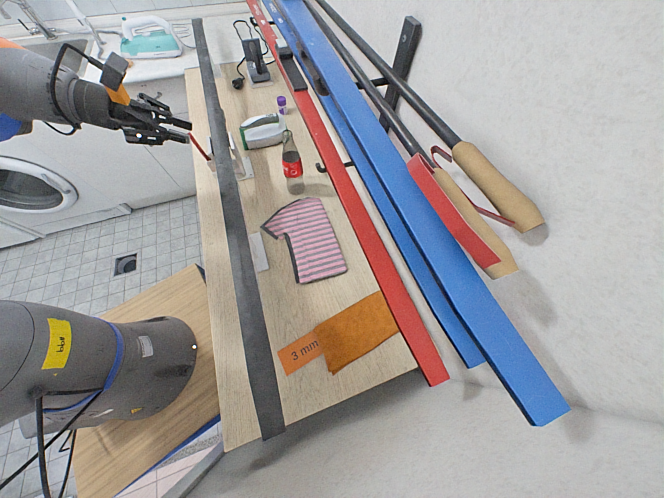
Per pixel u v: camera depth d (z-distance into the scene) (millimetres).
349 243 618
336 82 321
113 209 1591
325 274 560
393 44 361
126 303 635
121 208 1608
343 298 546
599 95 167
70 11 1120
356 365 479
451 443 271
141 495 996
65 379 288
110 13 1170
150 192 1556
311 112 541
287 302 538
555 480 176
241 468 447
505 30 211
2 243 1468
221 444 645
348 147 503
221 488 392
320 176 731
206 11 1270
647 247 166
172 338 533
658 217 157
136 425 509
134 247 1565
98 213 1578
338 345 489
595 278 201
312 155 776
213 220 641
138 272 1481
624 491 149
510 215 229
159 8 1213
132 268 1544
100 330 356
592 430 209
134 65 1022
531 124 214
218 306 529
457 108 284
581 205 196
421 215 230
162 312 626
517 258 266
